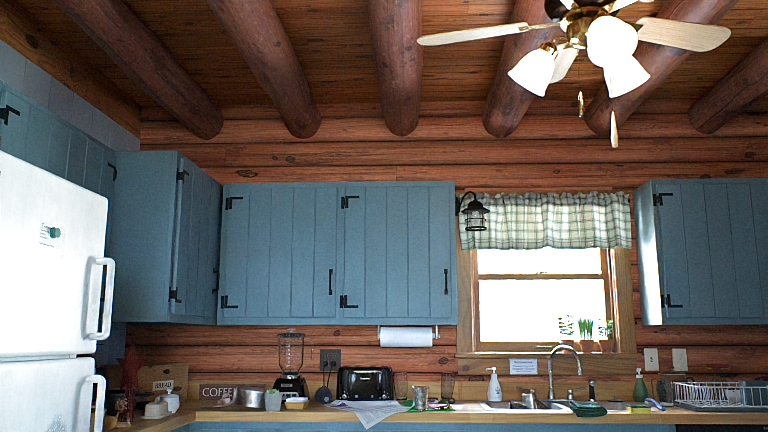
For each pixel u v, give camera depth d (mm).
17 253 1561
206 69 3507
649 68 2979
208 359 3747
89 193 1909
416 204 3531
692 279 3394
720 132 3892
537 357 3625
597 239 3674
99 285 1965
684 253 3421
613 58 1837
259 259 3511
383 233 3509
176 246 2925
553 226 3718
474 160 3924
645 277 3616
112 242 2916
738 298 3366
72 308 1809
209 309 3360
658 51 2824
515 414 3005
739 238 3424
